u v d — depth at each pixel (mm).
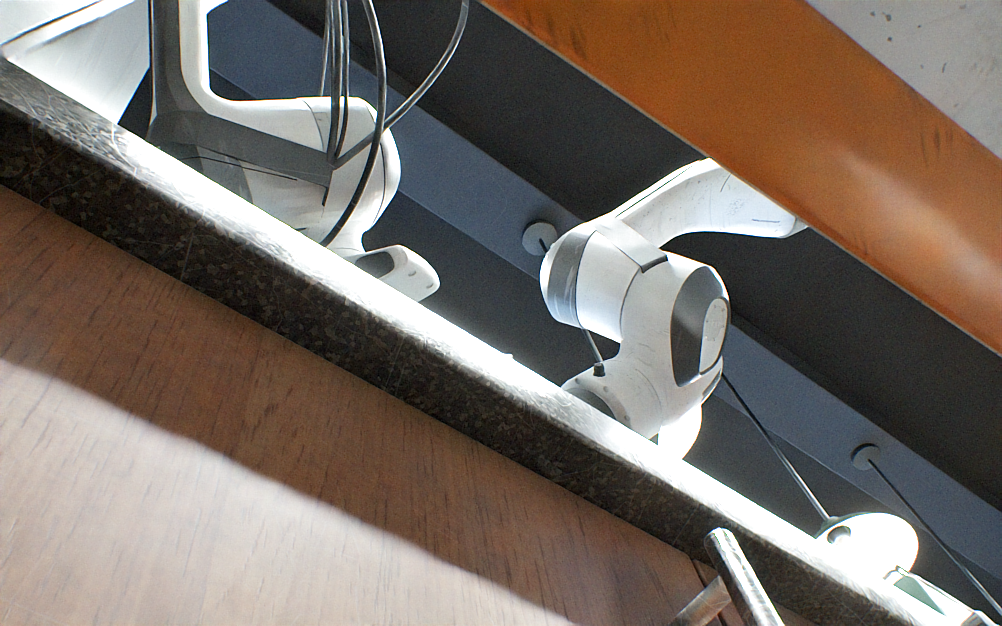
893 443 2884
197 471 234
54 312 250
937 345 3015
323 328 329
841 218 166
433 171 2248
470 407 354
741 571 309
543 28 143
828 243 2769
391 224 2556
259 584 214
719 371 841
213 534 218
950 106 193
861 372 3029
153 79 607
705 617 317
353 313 328
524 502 341
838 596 435
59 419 216
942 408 3152
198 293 311
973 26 185
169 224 303
